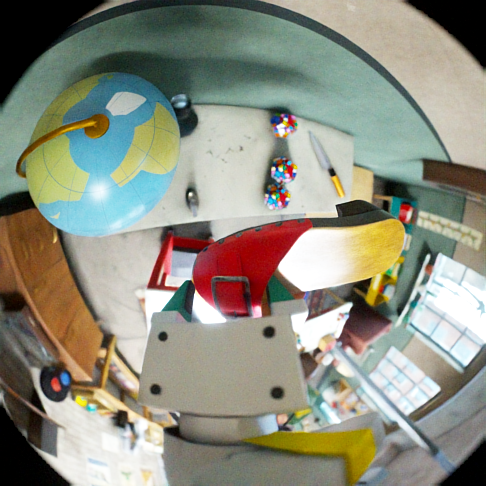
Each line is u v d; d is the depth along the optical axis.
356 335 1.927
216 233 1.425
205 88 0.259
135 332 1.461
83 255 1.013
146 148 0.133
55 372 0.448
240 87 0.270
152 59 0.120
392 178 1.574
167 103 0.144
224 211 0.478
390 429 1.615
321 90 0.257
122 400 1.286
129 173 0.131
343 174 0.578
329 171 0.538
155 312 0.111
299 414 3.049
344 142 0.525
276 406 0.054
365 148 0.674
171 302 0.123
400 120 0.277
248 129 0.406
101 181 0.111
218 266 0.138
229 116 0.373
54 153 0.063
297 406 0.053
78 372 0.626
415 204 1.628
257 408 0.054
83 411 0.592
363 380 1.325
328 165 0.527
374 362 2.468
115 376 1.311
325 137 0.492
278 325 0.083
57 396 0.349
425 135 0.287
